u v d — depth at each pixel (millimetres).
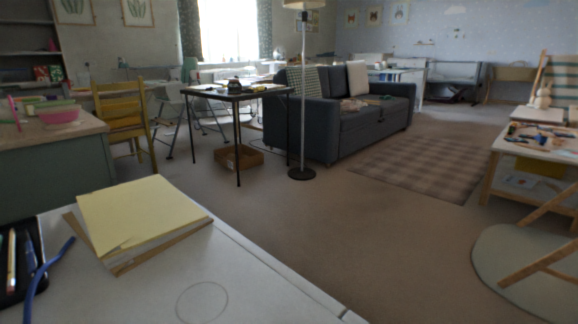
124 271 353
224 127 4016
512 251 1399
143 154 2994
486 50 5131
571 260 1324
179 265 366
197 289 327
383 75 5178
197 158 2840
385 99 3265
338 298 1180
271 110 2765
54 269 362
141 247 385
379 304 1145
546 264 1047
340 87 3427
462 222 1673
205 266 364
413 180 2233
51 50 3205
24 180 779
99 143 895
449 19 5428
